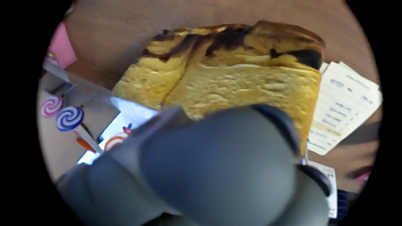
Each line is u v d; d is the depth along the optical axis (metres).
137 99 0.125
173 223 0.050
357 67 0.167
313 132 0.241
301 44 0.119
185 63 0.151
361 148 0.256
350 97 0.190
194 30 0.168
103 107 0.911
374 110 0.188
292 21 0.163
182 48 0.160
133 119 0.160
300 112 0.086
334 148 0.284
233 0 0.169
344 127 0.218
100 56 0.326
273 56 0.123
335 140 0.237
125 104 0.136
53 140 0.620
